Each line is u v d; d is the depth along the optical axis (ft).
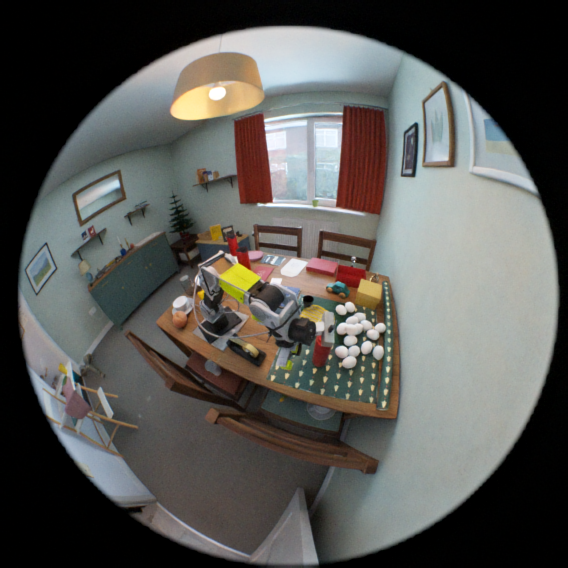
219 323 2.053
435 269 1.345
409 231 2.216
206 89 0.689
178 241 8.135
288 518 0.861
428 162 1.115
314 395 1.515
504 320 0.327
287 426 2.985
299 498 1.251
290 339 1.194
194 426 2.776
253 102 1.041
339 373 1.683
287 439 1.138
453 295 0.965
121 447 1.401
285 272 3.202
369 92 1.712
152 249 5.915
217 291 1.363
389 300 2.339
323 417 1.937
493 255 0.449
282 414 2.048
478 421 0.248
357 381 1.584
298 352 1.490
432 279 1.398
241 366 1.790
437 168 1.002
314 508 1.180
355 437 2.023
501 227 0.315
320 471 2.074
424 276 1.608
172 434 2.452
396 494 0.381
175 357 4.266
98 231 3.405
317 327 1.248
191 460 2.034
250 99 1.005
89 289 3.027
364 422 2.025
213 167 5.649
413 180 1.842
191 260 8.306
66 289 2.172
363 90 1.700
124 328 4.981
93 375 2.826
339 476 1.548
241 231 7.791
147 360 1.213
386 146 3.131
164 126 2.668
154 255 6.122
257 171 5.140
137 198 4.860
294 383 1.630
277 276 3.114
